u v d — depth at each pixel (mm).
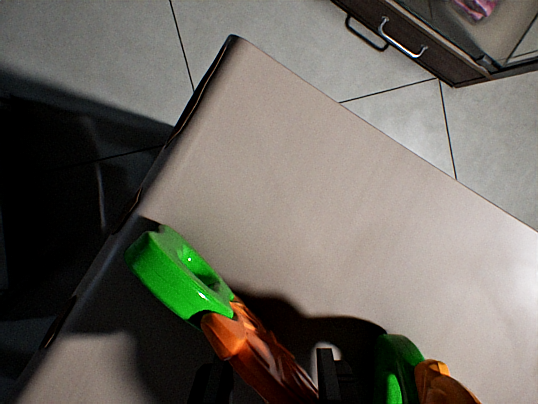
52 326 256
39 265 1108
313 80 1164
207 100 250
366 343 278
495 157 1263
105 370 255
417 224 275
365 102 1191
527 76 1251
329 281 270
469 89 1231
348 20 1162
